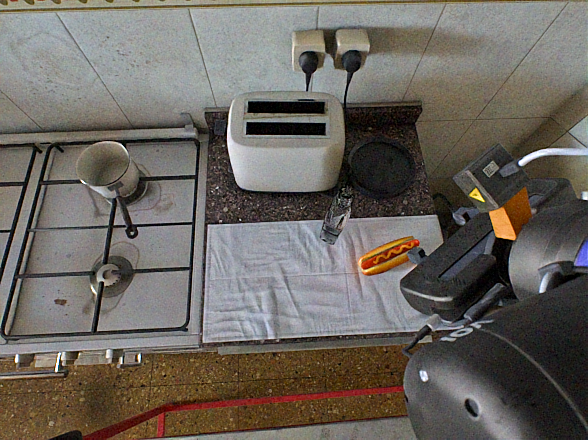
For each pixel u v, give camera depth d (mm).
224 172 862
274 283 755
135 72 749
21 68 722
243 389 1482
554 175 1061
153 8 615
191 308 776
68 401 1454
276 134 726
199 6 616
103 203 873
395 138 910
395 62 761
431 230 808
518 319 143
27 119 871
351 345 743
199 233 839
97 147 811
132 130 912
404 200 839
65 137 901
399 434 745
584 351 119
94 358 1326
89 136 904
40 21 627
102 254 822
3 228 843
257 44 699
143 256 821
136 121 901
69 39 665
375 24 670
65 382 1482
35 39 660
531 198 345
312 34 657
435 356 140
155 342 741
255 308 734
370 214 824
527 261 257
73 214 860
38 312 768
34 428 1414
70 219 855
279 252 783
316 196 840
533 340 127
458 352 133
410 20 665
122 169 859
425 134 1024
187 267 769
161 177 856
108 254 787
